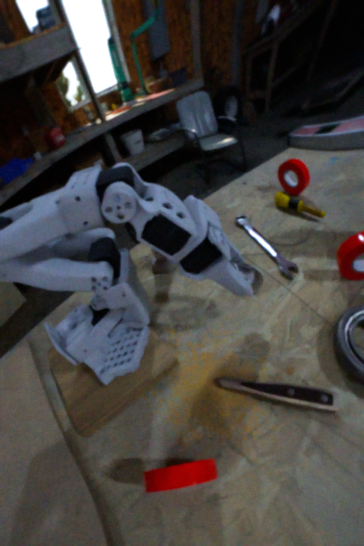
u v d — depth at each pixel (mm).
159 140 2475
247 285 230
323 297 265
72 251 235
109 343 296
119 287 223
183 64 2944
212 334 296
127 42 2446
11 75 1418
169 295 357
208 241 190
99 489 215
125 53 2478
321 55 4374
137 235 173
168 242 180
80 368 308
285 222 369
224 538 163
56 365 324
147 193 189
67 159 2478
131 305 254
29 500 218
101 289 210
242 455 198
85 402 274
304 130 518
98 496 211
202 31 2842
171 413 253
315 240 323
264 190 444
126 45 2451
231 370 260
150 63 2686
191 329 311
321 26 4004
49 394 318
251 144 2861
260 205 417
